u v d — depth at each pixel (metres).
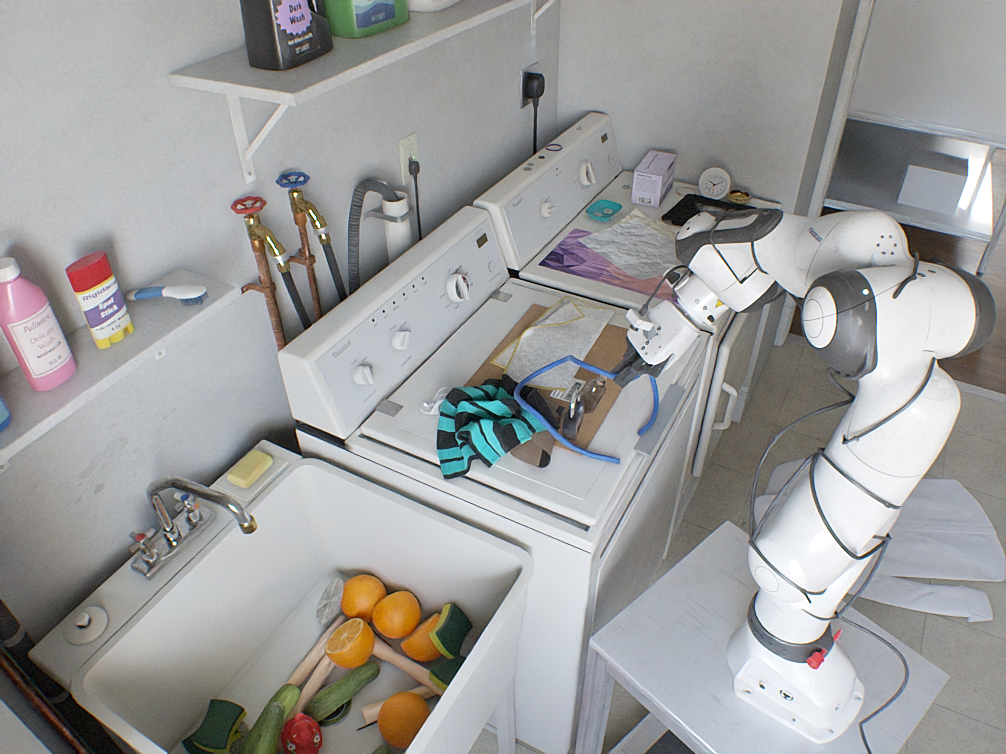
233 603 1.376
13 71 0.912
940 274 0.792
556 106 2.435
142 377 1.265
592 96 2.359
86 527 1.245
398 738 1.291
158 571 1.242
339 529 1.533
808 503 0.905
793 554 0.900
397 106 1.678
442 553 1.389
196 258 1.295
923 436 0.768
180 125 1.177
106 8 0.998
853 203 3.743
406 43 1.218
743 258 1.148
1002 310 3.379
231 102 1.250
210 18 1.160
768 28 1.989
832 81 2.205
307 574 1.569
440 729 1.093
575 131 2.207
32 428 0.940
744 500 2.493
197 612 1.294
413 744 1.023
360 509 1.451
